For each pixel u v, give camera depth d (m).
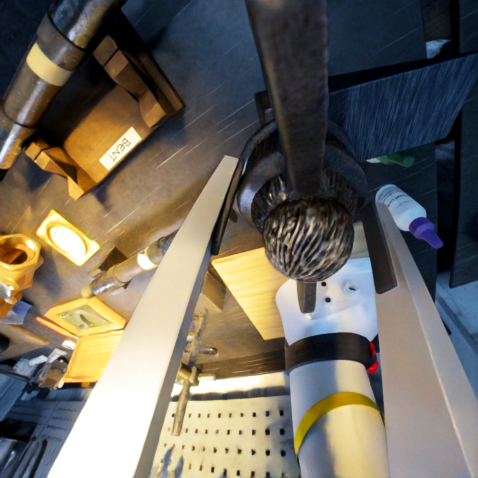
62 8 0.121
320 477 0.159
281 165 0.055
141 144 0.236
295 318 0.305
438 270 0.517
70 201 0.291
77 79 0.183
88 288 0.330
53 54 0.138
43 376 0.834
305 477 0.170
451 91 0.079
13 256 0.334
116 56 0.151
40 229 0.327
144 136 0.219
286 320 0.330
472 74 0.074
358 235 0.291
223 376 0.585
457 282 0.415
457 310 0.417
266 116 0.080
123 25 0.157
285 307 0.342
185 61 0.183
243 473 0.382
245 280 0.364
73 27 0.129
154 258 0.257
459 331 0.402
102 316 0.482
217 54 0.179
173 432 0.206
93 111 0.202
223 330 0.504
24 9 0.709
